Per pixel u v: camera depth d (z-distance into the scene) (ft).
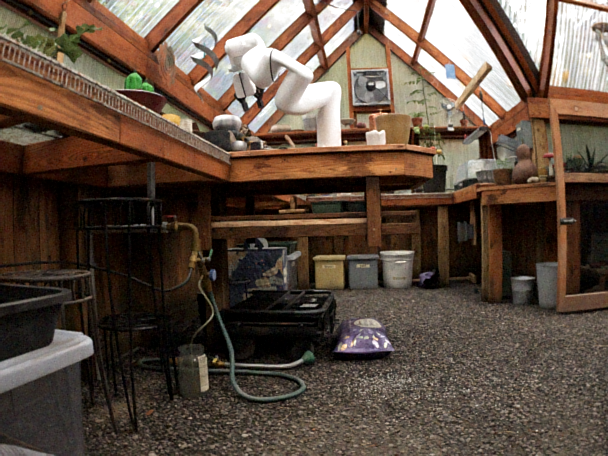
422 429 3.521
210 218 5.268
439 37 11.106
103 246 5.771
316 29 10.896
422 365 5.357
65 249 4.750
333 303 7.037
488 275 9.212
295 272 11.282
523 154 8.326
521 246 11.248
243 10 8.274
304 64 12.225
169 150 3.448
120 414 3.845
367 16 12.612
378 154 4.946
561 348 5.307
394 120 5.529
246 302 6.442
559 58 8.730
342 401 4.329
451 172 13.607
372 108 13.715
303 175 5.065
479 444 3.045
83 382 4.688
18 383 1.677
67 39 2.683
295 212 5.258
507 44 8.742
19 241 4.035
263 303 6.343
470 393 4.232
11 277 2.730
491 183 9.342
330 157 5.021
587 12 7.679
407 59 13.699
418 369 5.209
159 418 3.857
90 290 3.200
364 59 13.954
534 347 5.530
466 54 10.624
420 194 12.037
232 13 8.062
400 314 8.626
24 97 1.716
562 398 3.610
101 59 5.361
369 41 13.923
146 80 5.970
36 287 2.359
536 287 9.427
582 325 6.276
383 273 12.727
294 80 4.791
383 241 13.994
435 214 13.757
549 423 3.153
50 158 3.524
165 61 6.513
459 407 3.857
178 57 7.794
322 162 5.034
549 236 8.889
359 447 3.275
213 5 7.361
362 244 14.087
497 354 5.438
